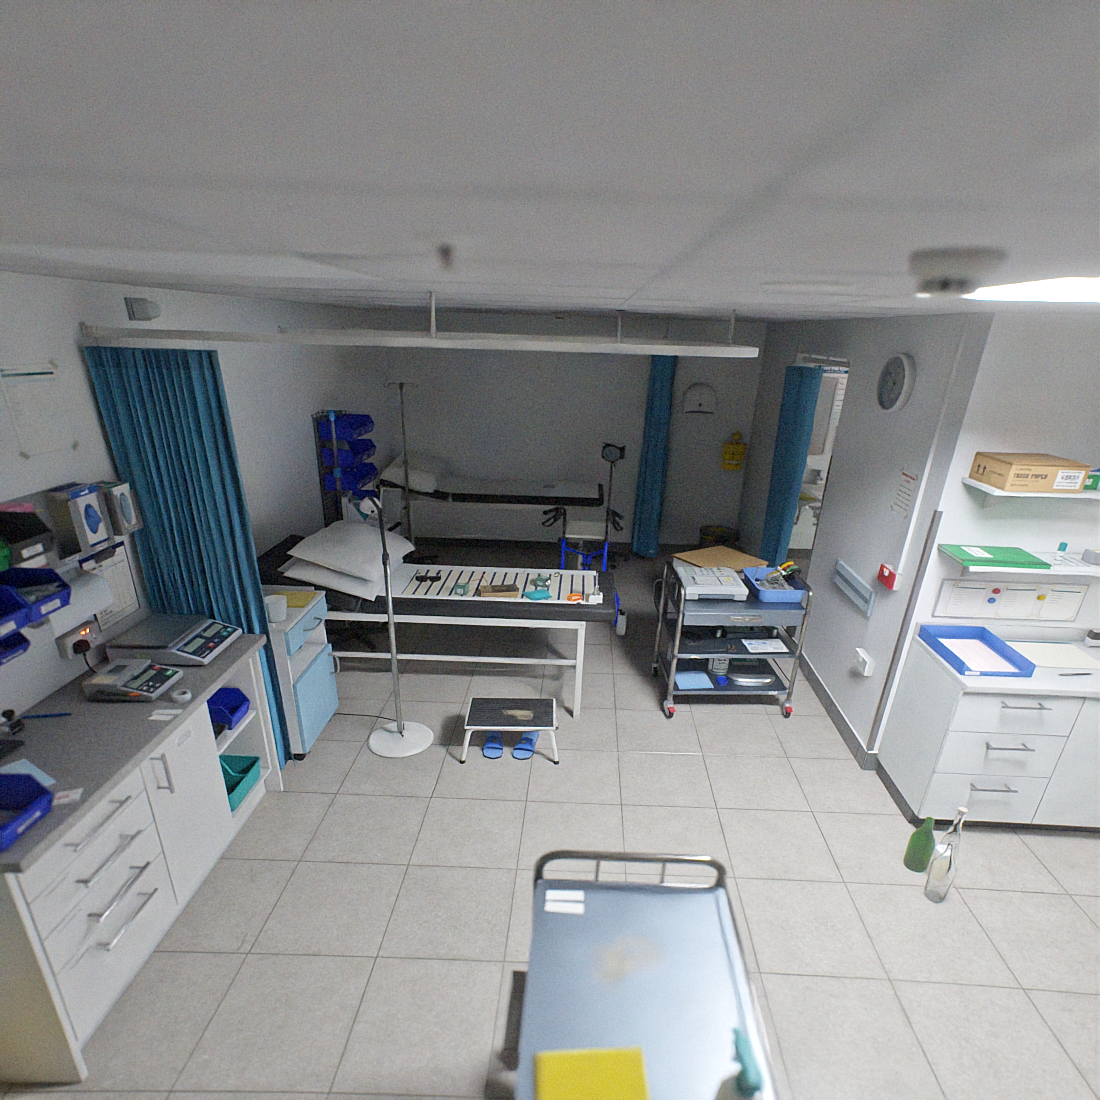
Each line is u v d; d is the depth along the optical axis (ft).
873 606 10.286
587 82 0.962
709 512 19.592
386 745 10.486
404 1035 6.340
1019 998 6.925
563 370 17.992
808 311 9.030
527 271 4.174
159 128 1.292
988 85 0.946
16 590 5.682
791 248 2.675
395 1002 6.632
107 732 6.388
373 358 16.877
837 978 7.025
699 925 4.848
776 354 16.395
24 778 5.247
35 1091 5.913
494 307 12.112
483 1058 6.167
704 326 17.434
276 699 9.290
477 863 8.348
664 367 16.859
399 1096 5.869
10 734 6.268
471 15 0.776
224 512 7.923
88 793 5.577
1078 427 8.109
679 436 18.671
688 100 1.021
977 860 8.670
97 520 7.133
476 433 18.770
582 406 18.385
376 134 1.259
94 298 7.349
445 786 9.727
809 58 0.862
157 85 1.059
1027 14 0.741
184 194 1.954
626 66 0.901
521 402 18.378
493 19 0.783
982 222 1.989
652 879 8.188
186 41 0.890
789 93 0.982
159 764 6.633
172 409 7.349
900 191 1.601
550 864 8.368
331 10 0.781
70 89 1.106
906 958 7.281
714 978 4.460
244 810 8.895
